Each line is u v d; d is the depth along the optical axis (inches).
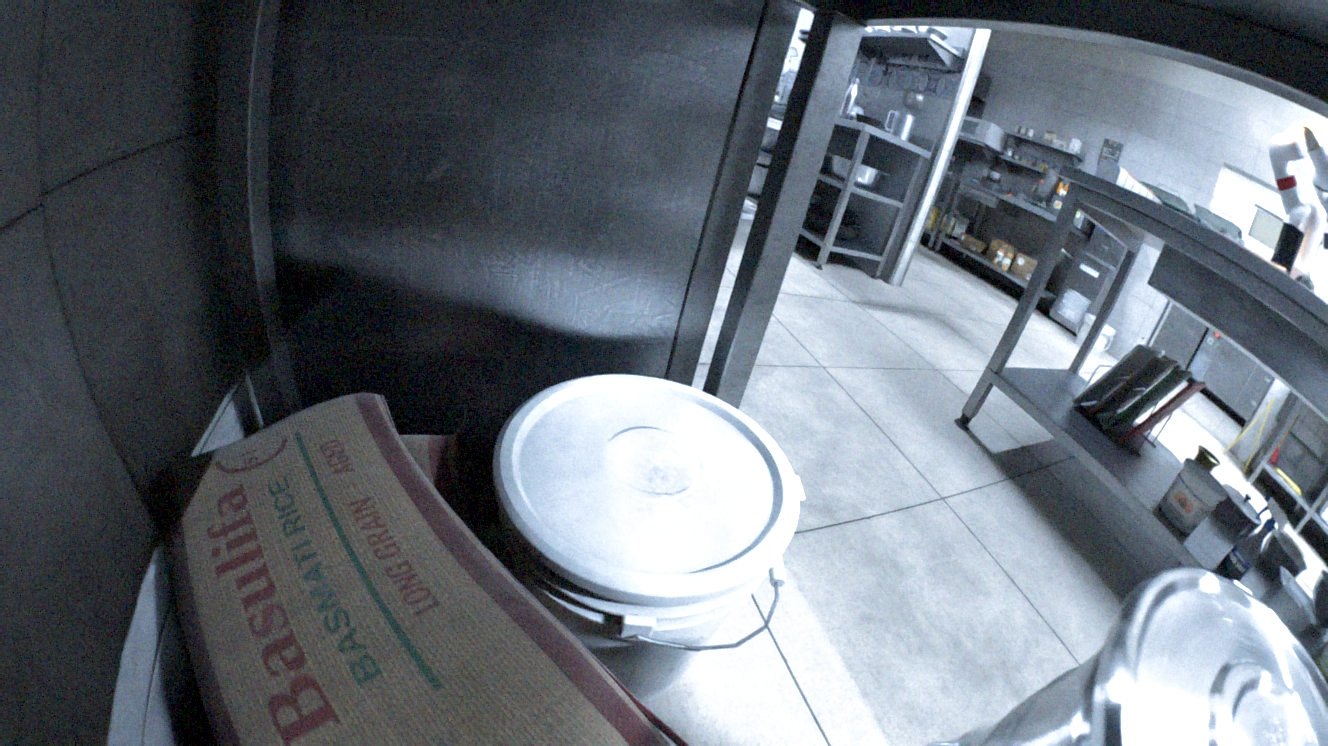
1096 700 4.32
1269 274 20.47
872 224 113.76
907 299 102.07
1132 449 42.55
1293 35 2.54
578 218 18.58
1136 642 4.82
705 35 16.02
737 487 17.38
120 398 6.65
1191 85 90.02
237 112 8.85
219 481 8.25
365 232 15.32
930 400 59.46
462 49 13.22
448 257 17.33
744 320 21.05
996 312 122.62
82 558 3.37
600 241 19.49
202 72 8.11
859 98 111.47
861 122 89.01
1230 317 29.09
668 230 20.32
